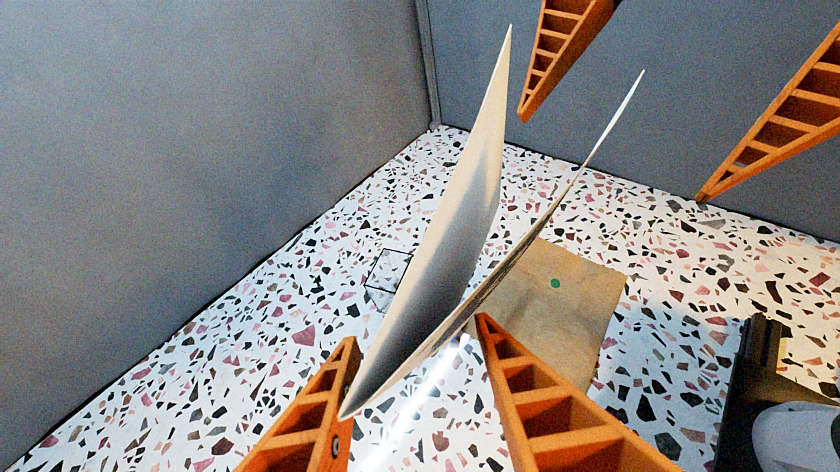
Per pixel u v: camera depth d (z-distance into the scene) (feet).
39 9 1.140
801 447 1.031
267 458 0.236
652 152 2.106
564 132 2.427
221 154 1.796
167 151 1.607
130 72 1.374
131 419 1.675
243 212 2.035
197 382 1.760
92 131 1.365
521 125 2.658
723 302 1.658
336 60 2.127
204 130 1.685
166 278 1.854
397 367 0.397
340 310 1.940
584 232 2.078
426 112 3.074
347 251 2.251
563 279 1.851
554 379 0.247
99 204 1.483
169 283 1.879
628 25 1.756
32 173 1.287
